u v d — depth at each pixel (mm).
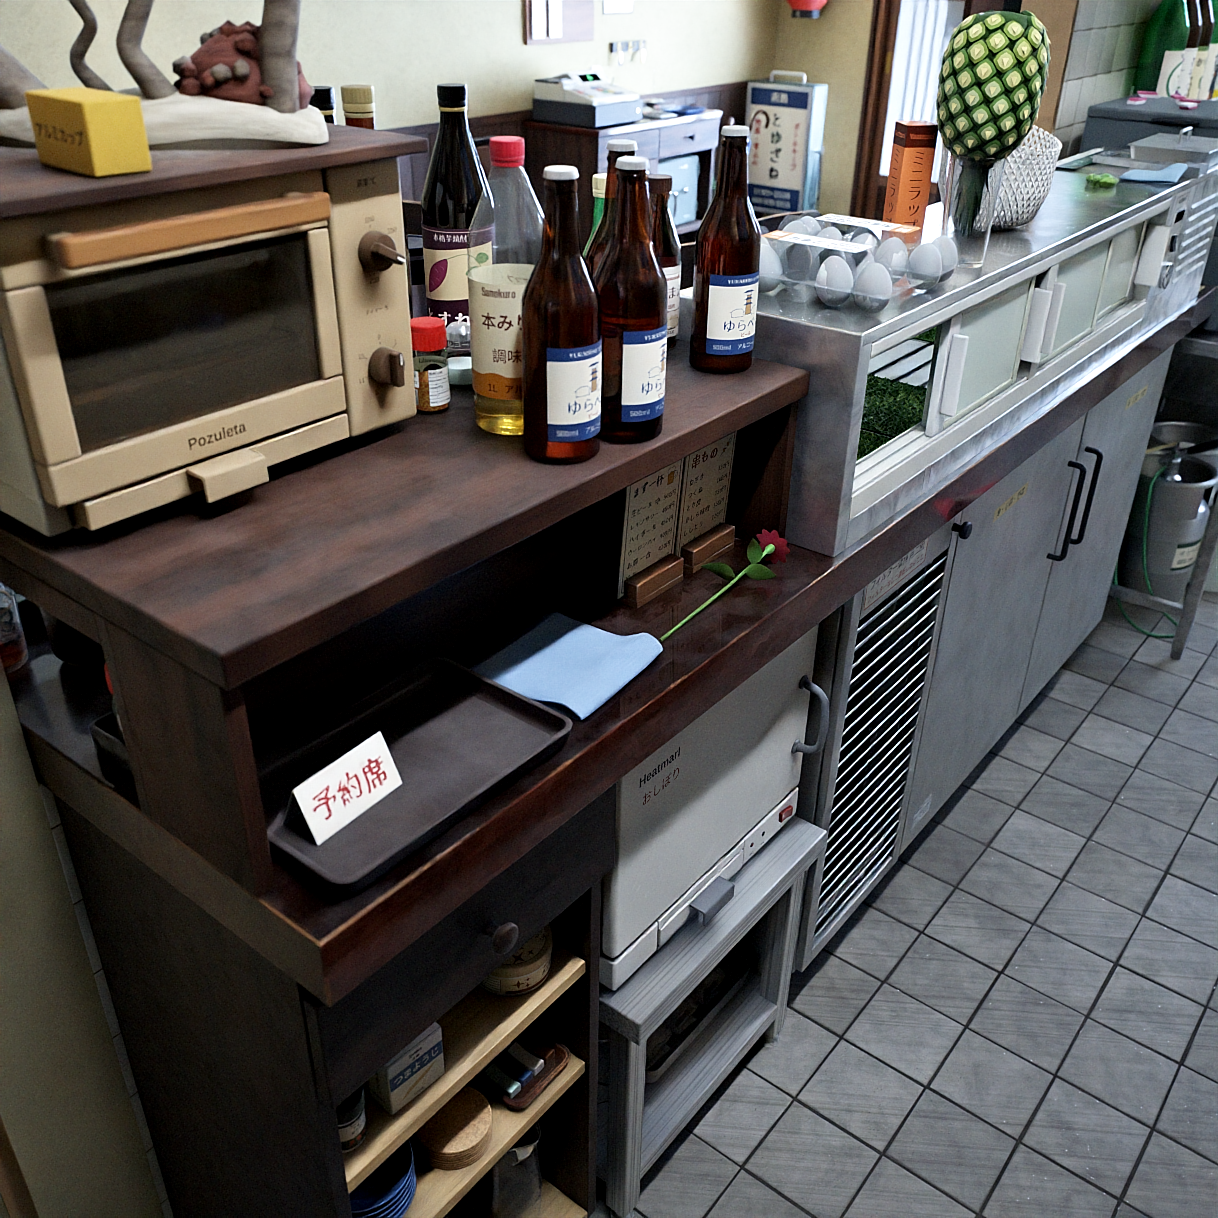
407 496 1016
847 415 1336
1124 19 2823
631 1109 1533
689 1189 1719
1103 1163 1766
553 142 5108
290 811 967
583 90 4989
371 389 1083
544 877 1159
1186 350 2712
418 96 4687
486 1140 1320
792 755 1649
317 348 1025
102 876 1144
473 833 981
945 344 1516
